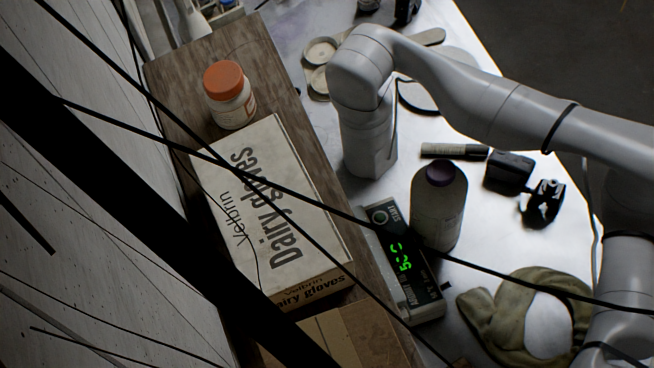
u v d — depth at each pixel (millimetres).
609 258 821
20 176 312
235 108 910
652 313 81
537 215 1158
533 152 1199
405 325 135
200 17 1398
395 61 1029
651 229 849
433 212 1042
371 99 1046
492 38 2278
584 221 1128
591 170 2015
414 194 1045
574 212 1139
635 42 2107
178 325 544
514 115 901
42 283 286
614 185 860
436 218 1058
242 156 850
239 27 1021
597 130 852
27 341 250
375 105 1063
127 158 615
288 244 786
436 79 974
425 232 1116
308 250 774
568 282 1089
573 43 2174
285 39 1472
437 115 1287
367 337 653
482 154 1215
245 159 847
